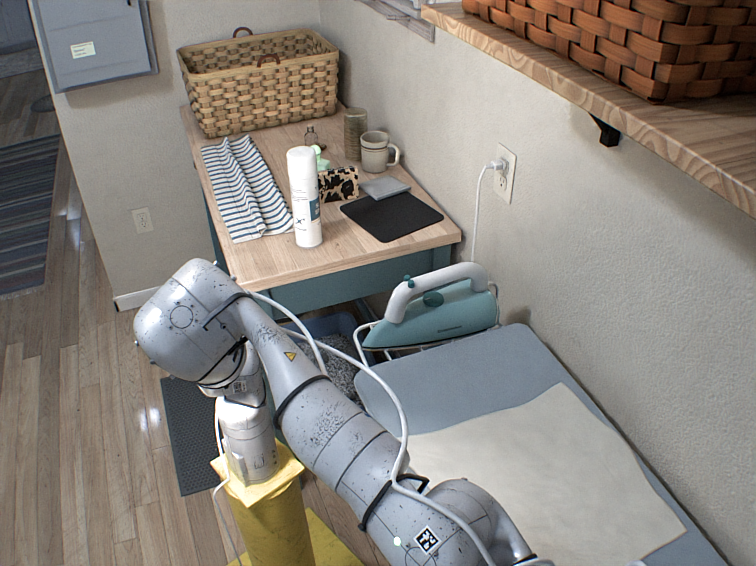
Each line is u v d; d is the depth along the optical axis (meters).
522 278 1.287
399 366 1.117
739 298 0.749
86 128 2.072
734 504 0.826
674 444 0.937
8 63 5.778
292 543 1.261
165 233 2.459
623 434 1.068
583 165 0.998
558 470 0.933
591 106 0.538
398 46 1.583
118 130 2.128
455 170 1.459
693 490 0.912
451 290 1.200
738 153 0.441
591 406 1.036
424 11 0.797
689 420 0.892
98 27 1.772
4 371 2.275
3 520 1.747
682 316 0.861
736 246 0.734
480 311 1.183
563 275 1.138
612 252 0.983
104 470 1.928
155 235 2.446
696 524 0.918
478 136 1.310
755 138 0.467
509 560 0.469
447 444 0.977
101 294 2.669
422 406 1.042
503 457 0.955
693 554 0.806
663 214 0.849
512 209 1.255
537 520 0.864
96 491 1.861
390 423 1.013
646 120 0.485
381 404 1.046
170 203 2.390
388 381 1.088
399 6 1.395
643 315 0.946
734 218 0.726
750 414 0.769
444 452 0.965
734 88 0.536
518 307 1.334
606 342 1.058
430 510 0.444
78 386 2.225
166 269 2.562
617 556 0.811
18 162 3.789
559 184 1.077
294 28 2.165
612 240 0.976
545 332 1.250
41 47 1.839
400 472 0.471
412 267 1.528
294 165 1.277
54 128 4.232
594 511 0.872
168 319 0.538
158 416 2.120
